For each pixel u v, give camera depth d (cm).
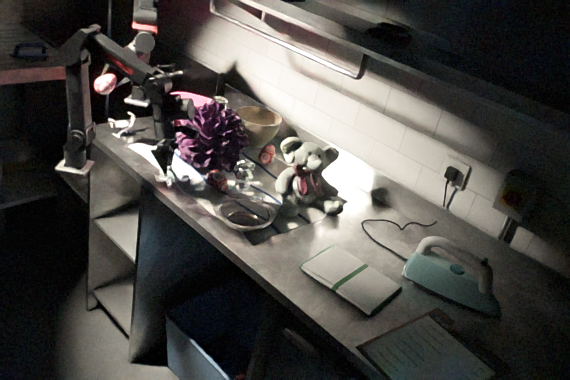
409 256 161.5
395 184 182.0
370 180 189.2
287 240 156.5
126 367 216.2
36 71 233.9
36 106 316.9
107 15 267.1
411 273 149.1
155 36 176.3
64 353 216.4
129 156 181.9
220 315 233.6
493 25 149.7
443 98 165.3
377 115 183.9
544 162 148.4
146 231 188.1
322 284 141.9
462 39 156.8
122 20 284.8
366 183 190.7
